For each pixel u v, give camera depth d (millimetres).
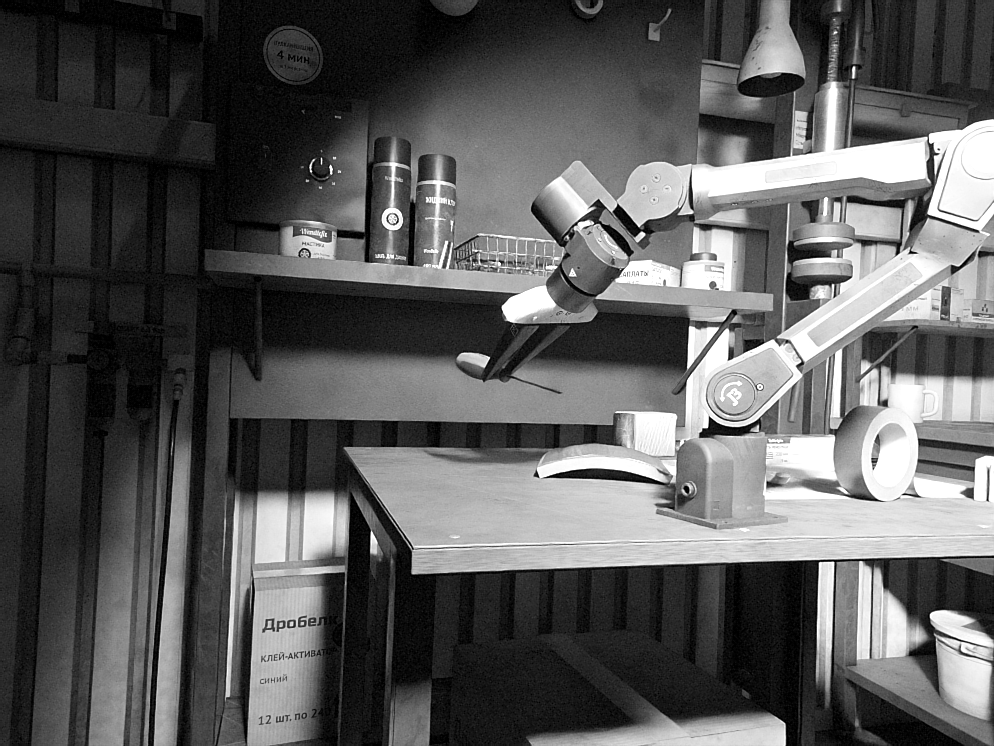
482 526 637
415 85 1317
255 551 1592
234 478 1475
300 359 1268
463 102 1342
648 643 1214
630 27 1432
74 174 1486
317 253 1099
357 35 1287
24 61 1461
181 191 1540
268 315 1252
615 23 1423
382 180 1207
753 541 639
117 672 1522
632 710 959
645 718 938
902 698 1766
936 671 1941
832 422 1975
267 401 1254
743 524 681
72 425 1491
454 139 1338
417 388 1326
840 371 2011
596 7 1385
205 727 1232
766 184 699
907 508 834
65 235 1483
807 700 1565
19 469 1467
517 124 1371
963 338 2125
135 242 1518
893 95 1824
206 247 1570
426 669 713
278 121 1231
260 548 1595
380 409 1308
